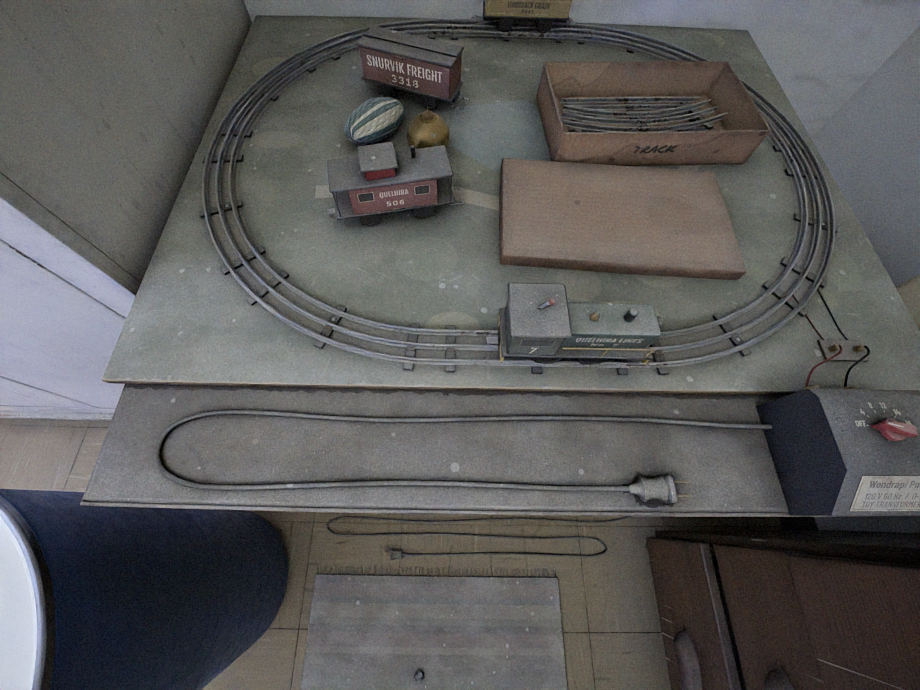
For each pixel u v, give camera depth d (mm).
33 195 352
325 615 901
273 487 374
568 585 939
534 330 336
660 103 620
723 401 424
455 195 531
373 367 422
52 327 563
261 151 562
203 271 471
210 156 550
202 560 583
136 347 427
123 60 447
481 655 874
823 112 886
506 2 641
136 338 431
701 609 657
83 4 394
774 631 526
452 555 959
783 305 464
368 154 433
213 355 424
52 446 1057
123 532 480
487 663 867
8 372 761
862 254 500
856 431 336
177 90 540
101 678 375
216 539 681
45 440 1064
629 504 377
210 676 636
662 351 431
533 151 571
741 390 417
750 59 685
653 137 516
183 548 559
